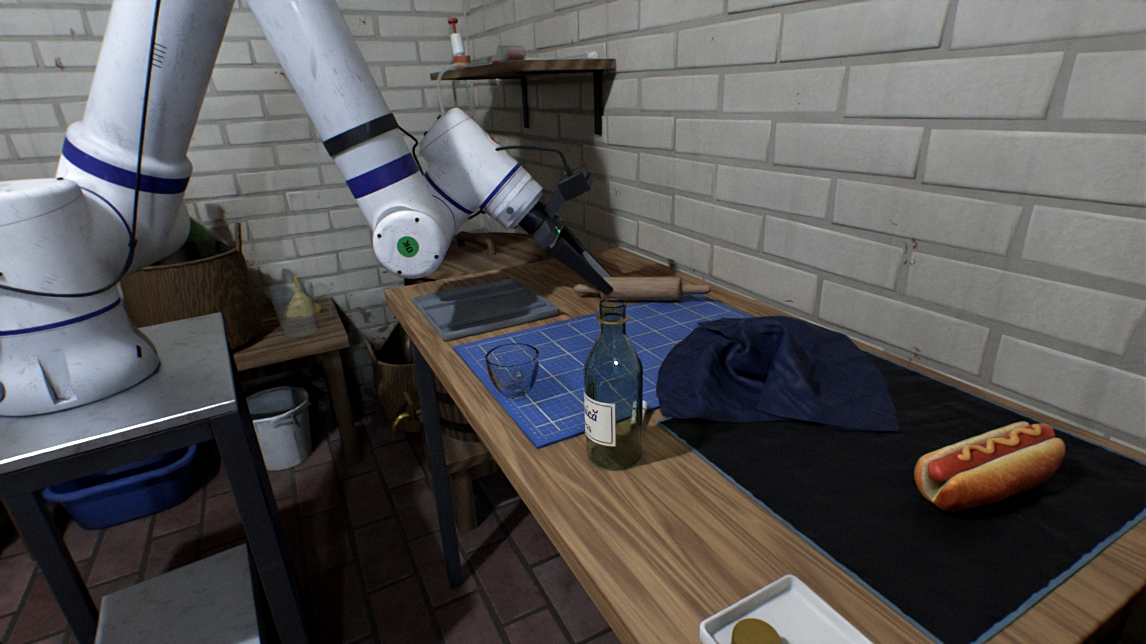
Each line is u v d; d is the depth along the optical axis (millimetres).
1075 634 386
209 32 824
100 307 791
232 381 827
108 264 818
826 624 397
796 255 911
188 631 999
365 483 1762
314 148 1868
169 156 877
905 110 712
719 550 467
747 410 658
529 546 1494
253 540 845
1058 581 425
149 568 1471
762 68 897
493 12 1744
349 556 1484
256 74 1731
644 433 628
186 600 1062
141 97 812
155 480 1623
